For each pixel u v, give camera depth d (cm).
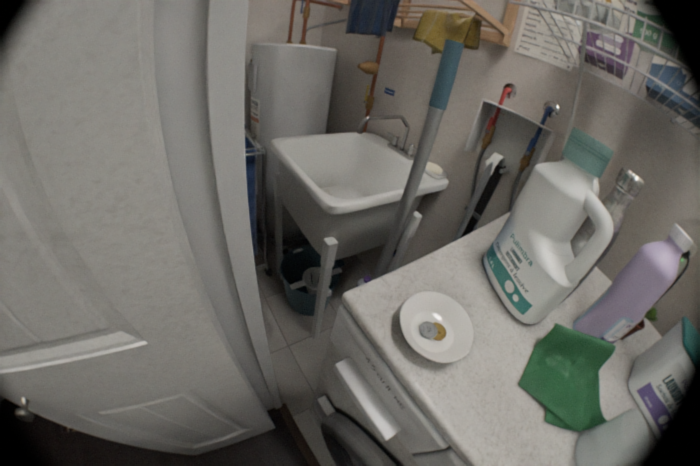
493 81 69.2
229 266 31.2
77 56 5.9
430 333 27.4
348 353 34.0
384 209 84.2
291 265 140.9
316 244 91.6
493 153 77.7
